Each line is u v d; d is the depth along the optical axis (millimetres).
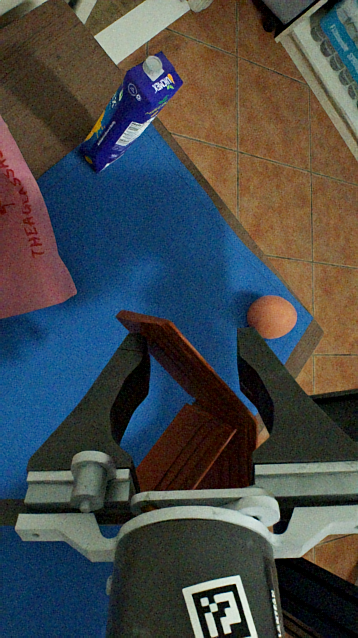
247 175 1637
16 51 504
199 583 129
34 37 515
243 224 1617
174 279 590
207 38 1581
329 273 1821
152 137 583
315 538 161
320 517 164
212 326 614
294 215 1742
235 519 147
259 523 153
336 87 1769
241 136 1633
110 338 542
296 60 1773
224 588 129
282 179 1721
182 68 1522
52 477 177
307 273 1760
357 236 1918
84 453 169
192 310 601
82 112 540
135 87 398
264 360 214
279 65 1746
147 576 134
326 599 451
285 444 179
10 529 475
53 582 494
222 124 1593
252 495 151
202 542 138
